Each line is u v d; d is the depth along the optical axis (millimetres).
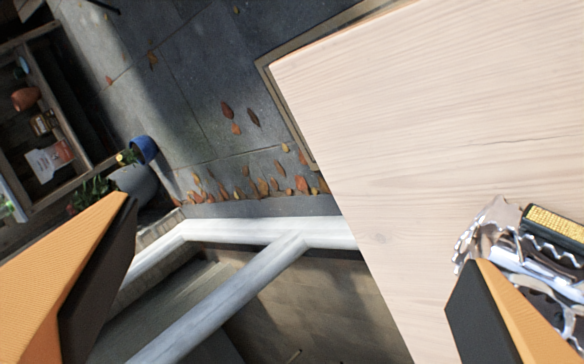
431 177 332
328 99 362
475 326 82
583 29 212
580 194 258
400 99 316
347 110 355
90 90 3081
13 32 2990
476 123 285
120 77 2657
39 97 2953
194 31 1947
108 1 2305
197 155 2489
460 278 93
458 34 262
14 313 54
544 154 263
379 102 330
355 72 330
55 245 69
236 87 1952
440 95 293
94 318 71
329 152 393
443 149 313
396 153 344
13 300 56
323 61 345
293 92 385
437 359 440
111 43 2523
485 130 283
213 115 2182
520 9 230
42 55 3221
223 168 2372
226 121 2134
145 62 2365
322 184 1889
